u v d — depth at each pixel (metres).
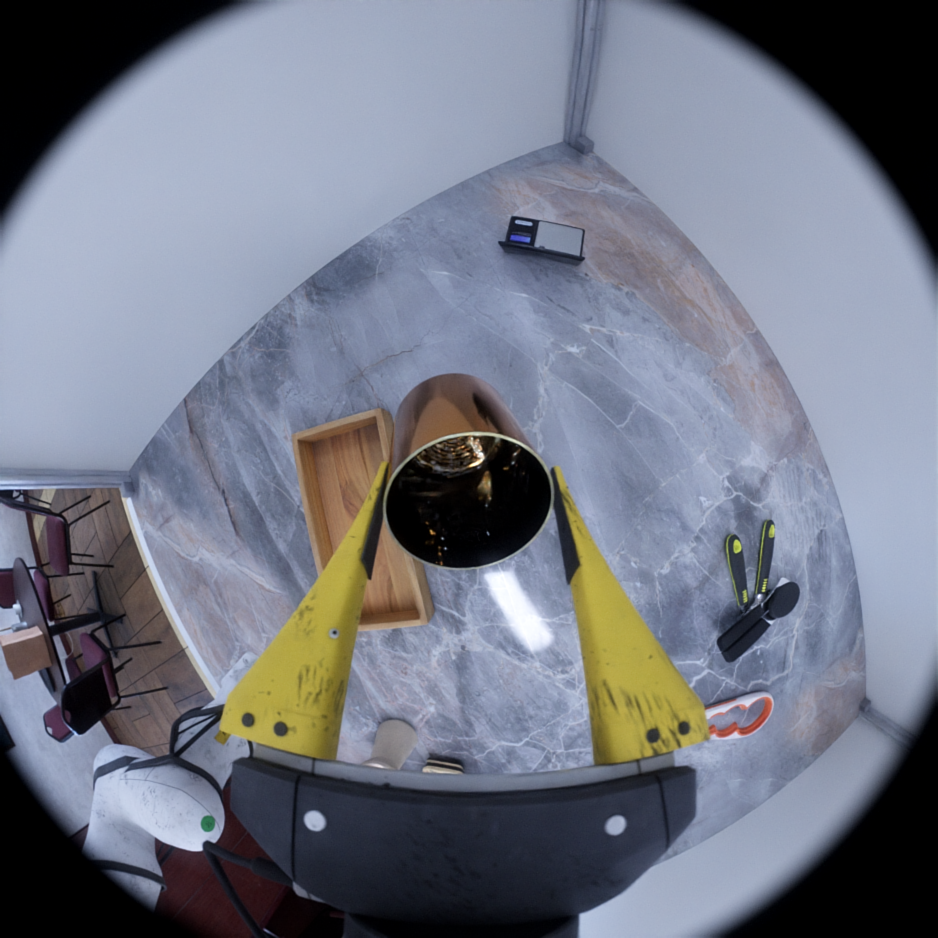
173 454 0.573
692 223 0.402
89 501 1.821
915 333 0.134
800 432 0.410
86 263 0.209
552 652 0.471
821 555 0.399
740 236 0.332
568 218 0.466
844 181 0.116
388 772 0.073
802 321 0.320
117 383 0.403
